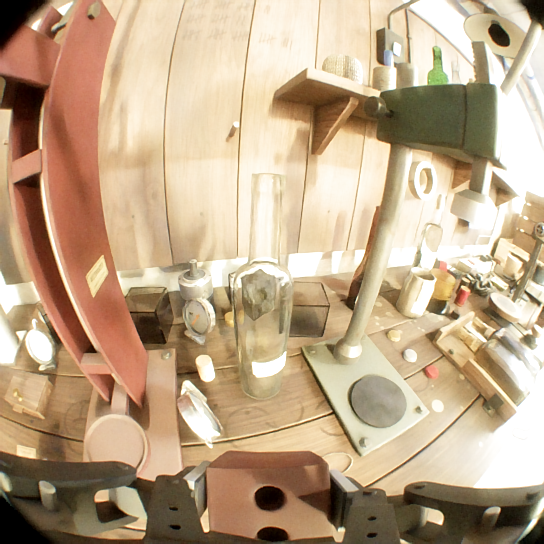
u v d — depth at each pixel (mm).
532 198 720
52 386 195
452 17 252
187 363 328
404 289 477
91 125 131
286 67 317
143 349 292
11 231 235
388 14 256
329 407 280
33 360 219
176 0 155
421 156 516
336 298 532
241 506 52
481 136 99
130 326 257
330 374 324
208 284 420
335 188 487
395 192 220
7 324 194
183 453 195
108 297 200
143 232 392
